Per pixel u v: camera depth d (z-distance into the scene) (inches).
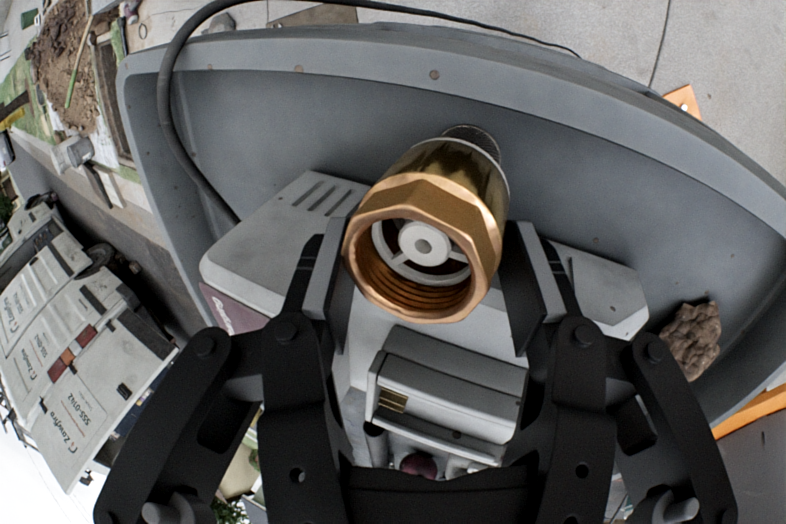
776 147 16.77
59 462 46.36
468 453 5.49
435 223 2.56
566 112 2.83
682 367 4.60
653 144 2.57
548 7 23.69
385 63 3.26
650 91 11.11
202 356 2.26
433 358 4.88
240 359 2.50
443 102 4.95
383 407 6.32
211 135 7.49
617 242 5.07
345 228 3.55
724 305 4.50
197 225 9.26
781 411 4.40
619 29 21.74
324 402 1.99
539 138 4.67
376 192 3.18
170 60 3.91
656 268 4.96
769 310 3.58
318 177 6.36
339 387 6.91
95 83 57.07
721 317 4.67
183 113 7.29
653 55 21.44
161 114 4.48
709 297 4.63
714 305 4.42
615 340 2.46
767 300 3.70
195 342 2.40
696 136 2.25
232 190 8.47
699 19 15.94
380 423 6.00
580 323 2.43
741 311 4.29
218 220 9.71
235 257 4.38
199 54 4.02
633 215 4.65
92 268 115.28
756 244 3.49
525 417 2.55
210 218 9.69
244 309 4.15
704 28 16.17
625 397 2.26
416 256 3.47
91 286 102.99
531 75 2.76
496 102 3.08
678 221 4.28
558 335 2.36
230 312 4.47
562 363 2.17
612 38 22.66
